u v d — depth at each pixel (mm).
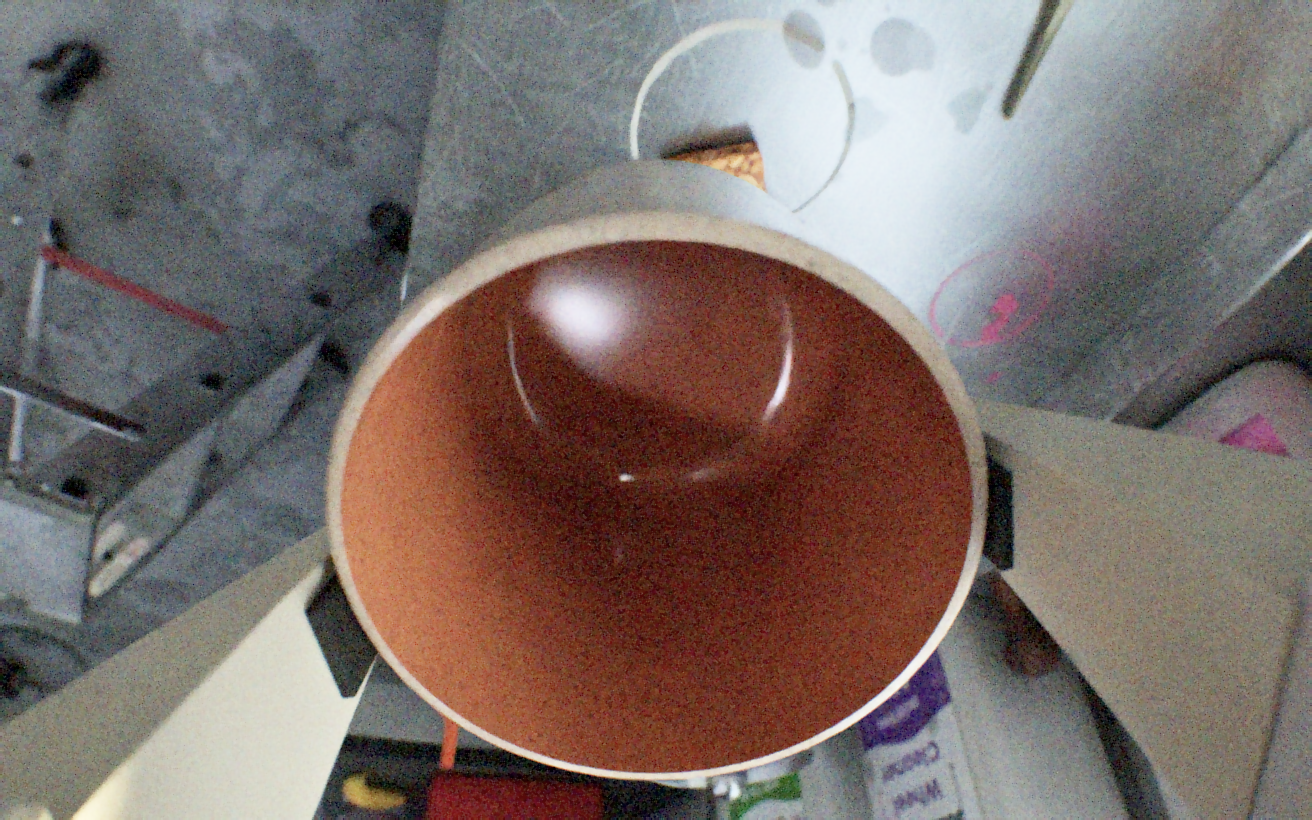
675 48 286
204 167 1241
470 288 69
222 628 70
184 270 1412
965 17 279
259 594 78
